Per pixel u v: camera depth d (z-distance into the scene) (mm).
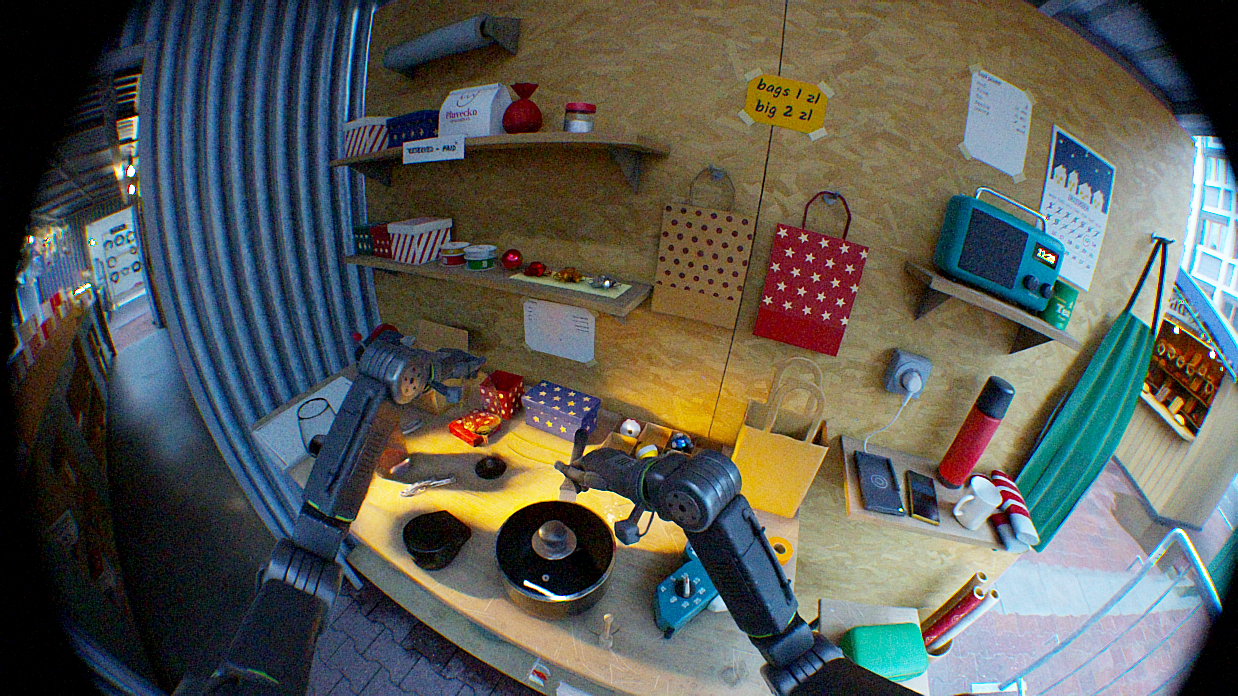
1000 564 772
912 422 733
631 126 677
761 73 545
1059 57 250
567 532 516
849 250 614
